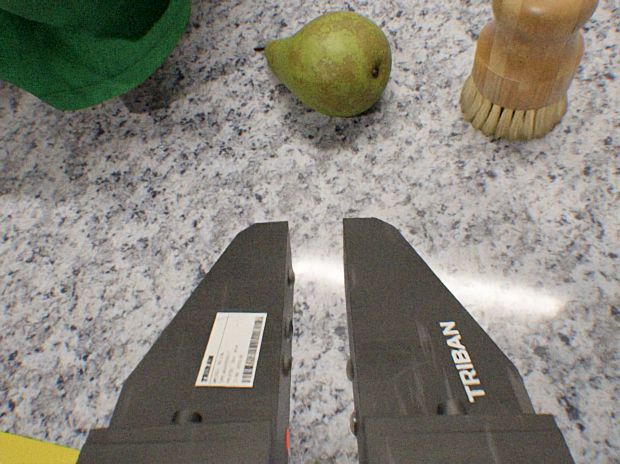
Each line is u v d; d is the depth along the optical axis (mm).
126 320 272
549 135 281
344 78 264
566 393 223
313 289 263
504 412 98
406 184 282
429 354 110
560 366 228
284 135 311
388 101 309
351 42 262
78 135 338
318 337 252
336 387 240
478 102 282
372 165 291
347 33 263
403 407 100
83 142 334
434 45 323
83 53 289
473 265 255
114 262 290
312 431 233
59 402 258
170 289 276
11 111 358
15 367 271
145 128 331
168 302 273
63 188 320
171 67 352
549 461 83
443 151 288
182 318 123
